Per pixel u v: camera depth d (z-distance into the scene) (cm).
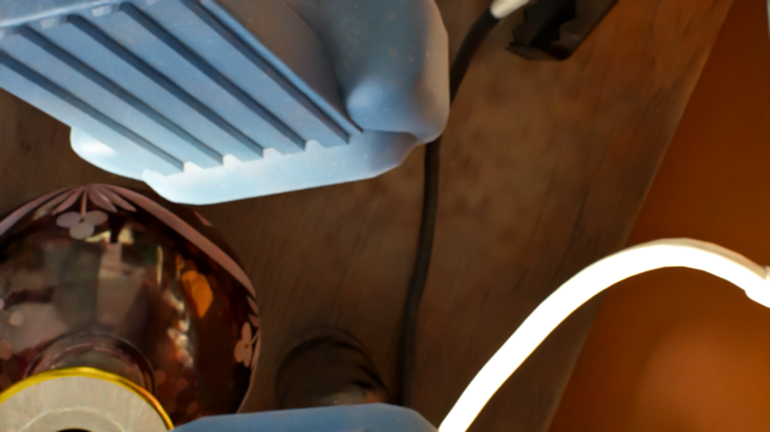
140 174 11.4
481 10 38.7
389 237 40.0
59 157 37.1
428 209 37.5
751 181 40.6
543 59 36.2
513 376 42.3
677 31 40.3
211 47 8.4
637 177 41.4
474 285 41.1
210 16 8.1
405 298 40.7
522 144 40.2
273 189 11.0
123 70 8.8
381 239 40.0
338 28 9.8
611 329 46.9
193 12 7.9
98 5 8.0
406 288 40.6
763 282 22.8
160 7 7.9
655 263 22.5
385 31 9.8
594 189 41.1
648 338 43.8
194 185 11.1
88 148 10.9
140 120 9.7
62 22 8.1
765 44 42.9
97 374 23.7
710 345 39.6
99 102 9.4
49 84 9.2
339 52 9.7
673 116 41.1
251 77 8.9
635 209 41.6
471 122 39.6
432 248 40.4
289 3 9.2
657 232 45.9
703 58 40.8
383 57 9.7
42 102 9.4
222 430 10.4
